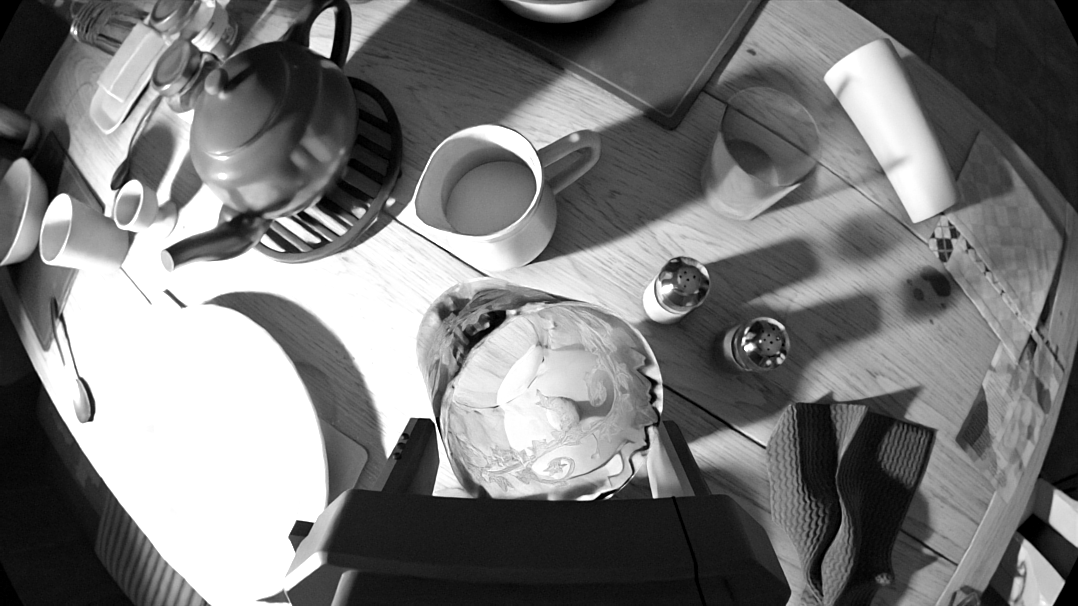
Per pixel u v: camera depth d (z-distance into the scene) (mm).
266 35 472
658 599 88
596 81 420
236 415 401
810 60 414
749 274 392
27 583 480
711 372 384
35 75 968
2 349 978
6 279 481
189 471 398
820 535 326
